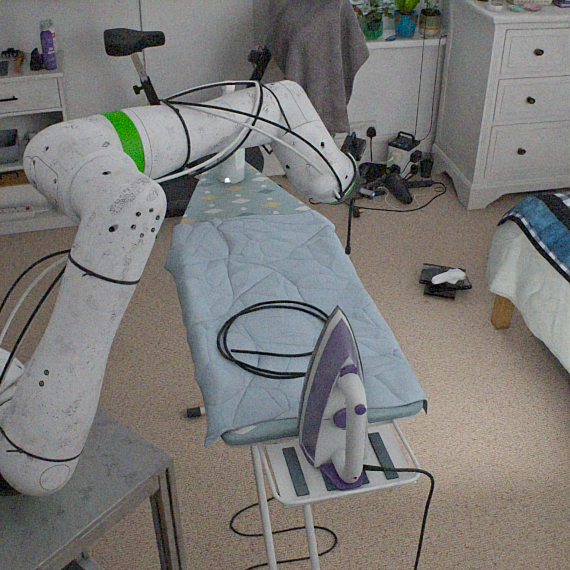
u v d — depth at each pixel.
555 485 2.356
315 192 1.359
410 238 3.542
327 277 1.743
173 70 3.619
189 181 3.503
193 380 2.760
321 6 3.005
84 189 1.046
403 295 3.181
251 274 1.753
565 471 2.401
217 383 1.446
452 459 2.452
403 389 1.440
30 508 1.302
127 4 3.392
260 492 1.956
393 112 4.007
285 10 3.165
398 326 3.014
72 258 1.051
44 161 1.105
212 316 1.624
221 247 1.844
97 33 3.436
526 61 3.371
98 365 1.098
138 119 1.194
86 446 1.423
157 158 1.210
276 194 2.059
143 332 2.981
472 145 3.649
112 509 1.314
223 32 3.567
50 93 3.228
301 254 1.820
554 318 2.486
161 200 1.035
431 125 4.102
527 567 2.112
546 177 3.762
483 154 3.605
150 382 2.750
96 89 3.586
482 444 2.504
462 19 3.550
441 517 2.264
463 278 3.145
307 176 1.348
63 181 1.065
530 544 2.177
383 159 4.134
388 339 1.557
